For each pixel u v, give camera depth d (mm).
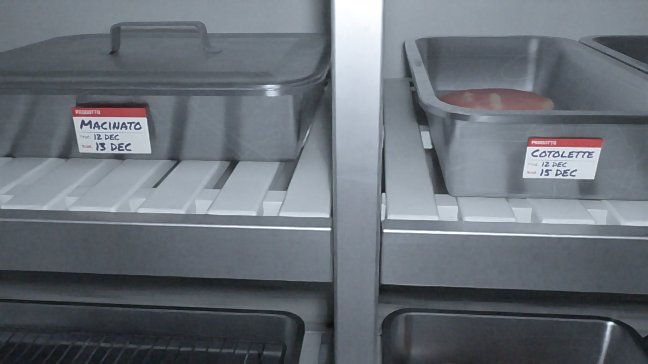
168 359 825
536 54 608
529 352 756
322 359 844
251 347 832
